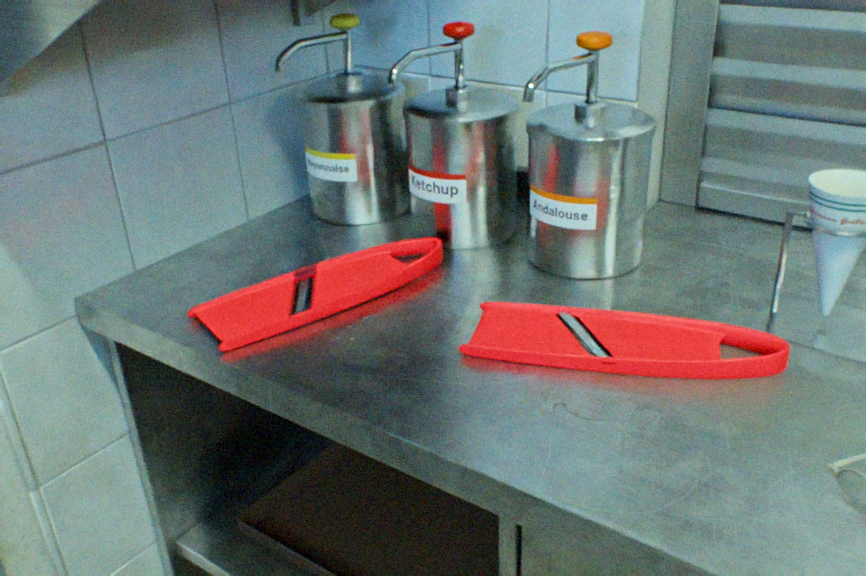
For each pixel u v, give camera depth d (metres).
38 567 1.107
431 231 1.121
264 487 1.348
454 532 1.209
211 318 0.960
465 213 1.094
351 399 0.819
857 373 0.827
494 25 1.181
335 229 1.203
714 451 0.728
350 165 1.167
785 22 1.076
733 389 0.811
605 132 0.949
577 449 0.737
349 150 1.158
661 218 1.195
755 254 1.078
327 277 1.037
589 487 0.693
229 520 1.282
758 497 0.674
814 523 0.646
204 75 1.125
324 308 0.962
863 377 0.821
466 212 1.093
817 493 0.676
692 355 0.846
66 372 1.063
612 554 0.659
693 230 1.153
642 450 0.733
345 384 0.843
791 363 0.848
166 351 0.953
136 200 1.086
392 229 1.196
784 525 0.646
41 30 0.790
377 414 0.795
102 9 0.984
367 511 1.255
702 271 1.040
